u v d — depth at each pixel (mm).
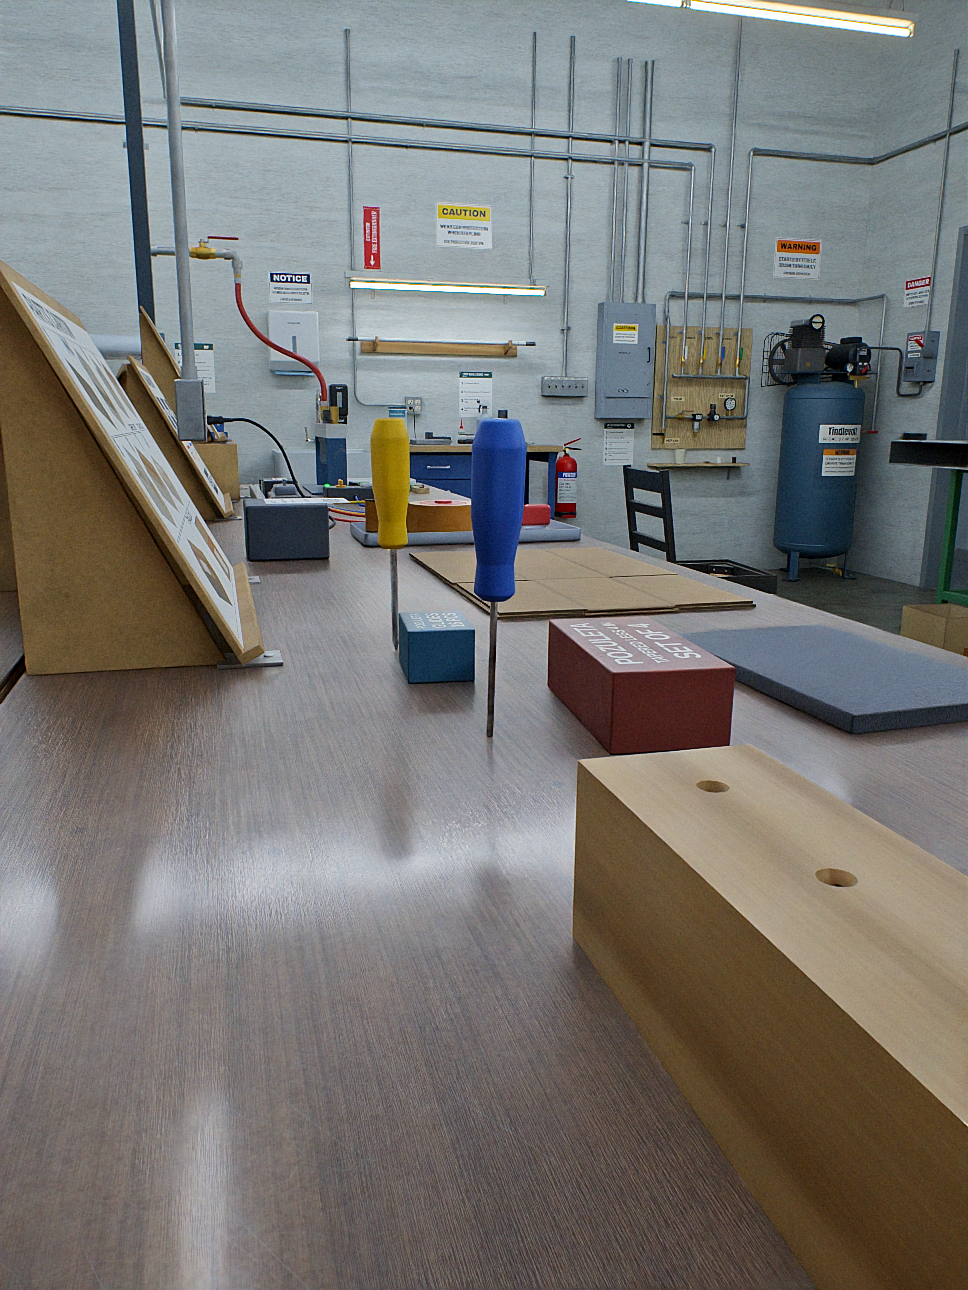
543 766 538
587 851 342
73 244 5331
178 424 1589
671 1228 231
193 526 941
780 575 6673
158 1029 305
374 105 5581
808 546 6352
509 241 5954
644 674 549
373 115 5520
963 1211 170
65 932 362
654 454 6519
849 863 267
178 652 744
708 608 987
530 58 5752
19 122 5139
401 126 5645
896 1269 188
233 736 585
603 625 669
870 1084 193
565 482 6222
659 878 285
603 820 326
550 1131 262
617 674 546
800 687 654
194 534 901
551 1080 283
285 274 5652
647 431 6469
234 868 414
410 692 681
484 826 458
